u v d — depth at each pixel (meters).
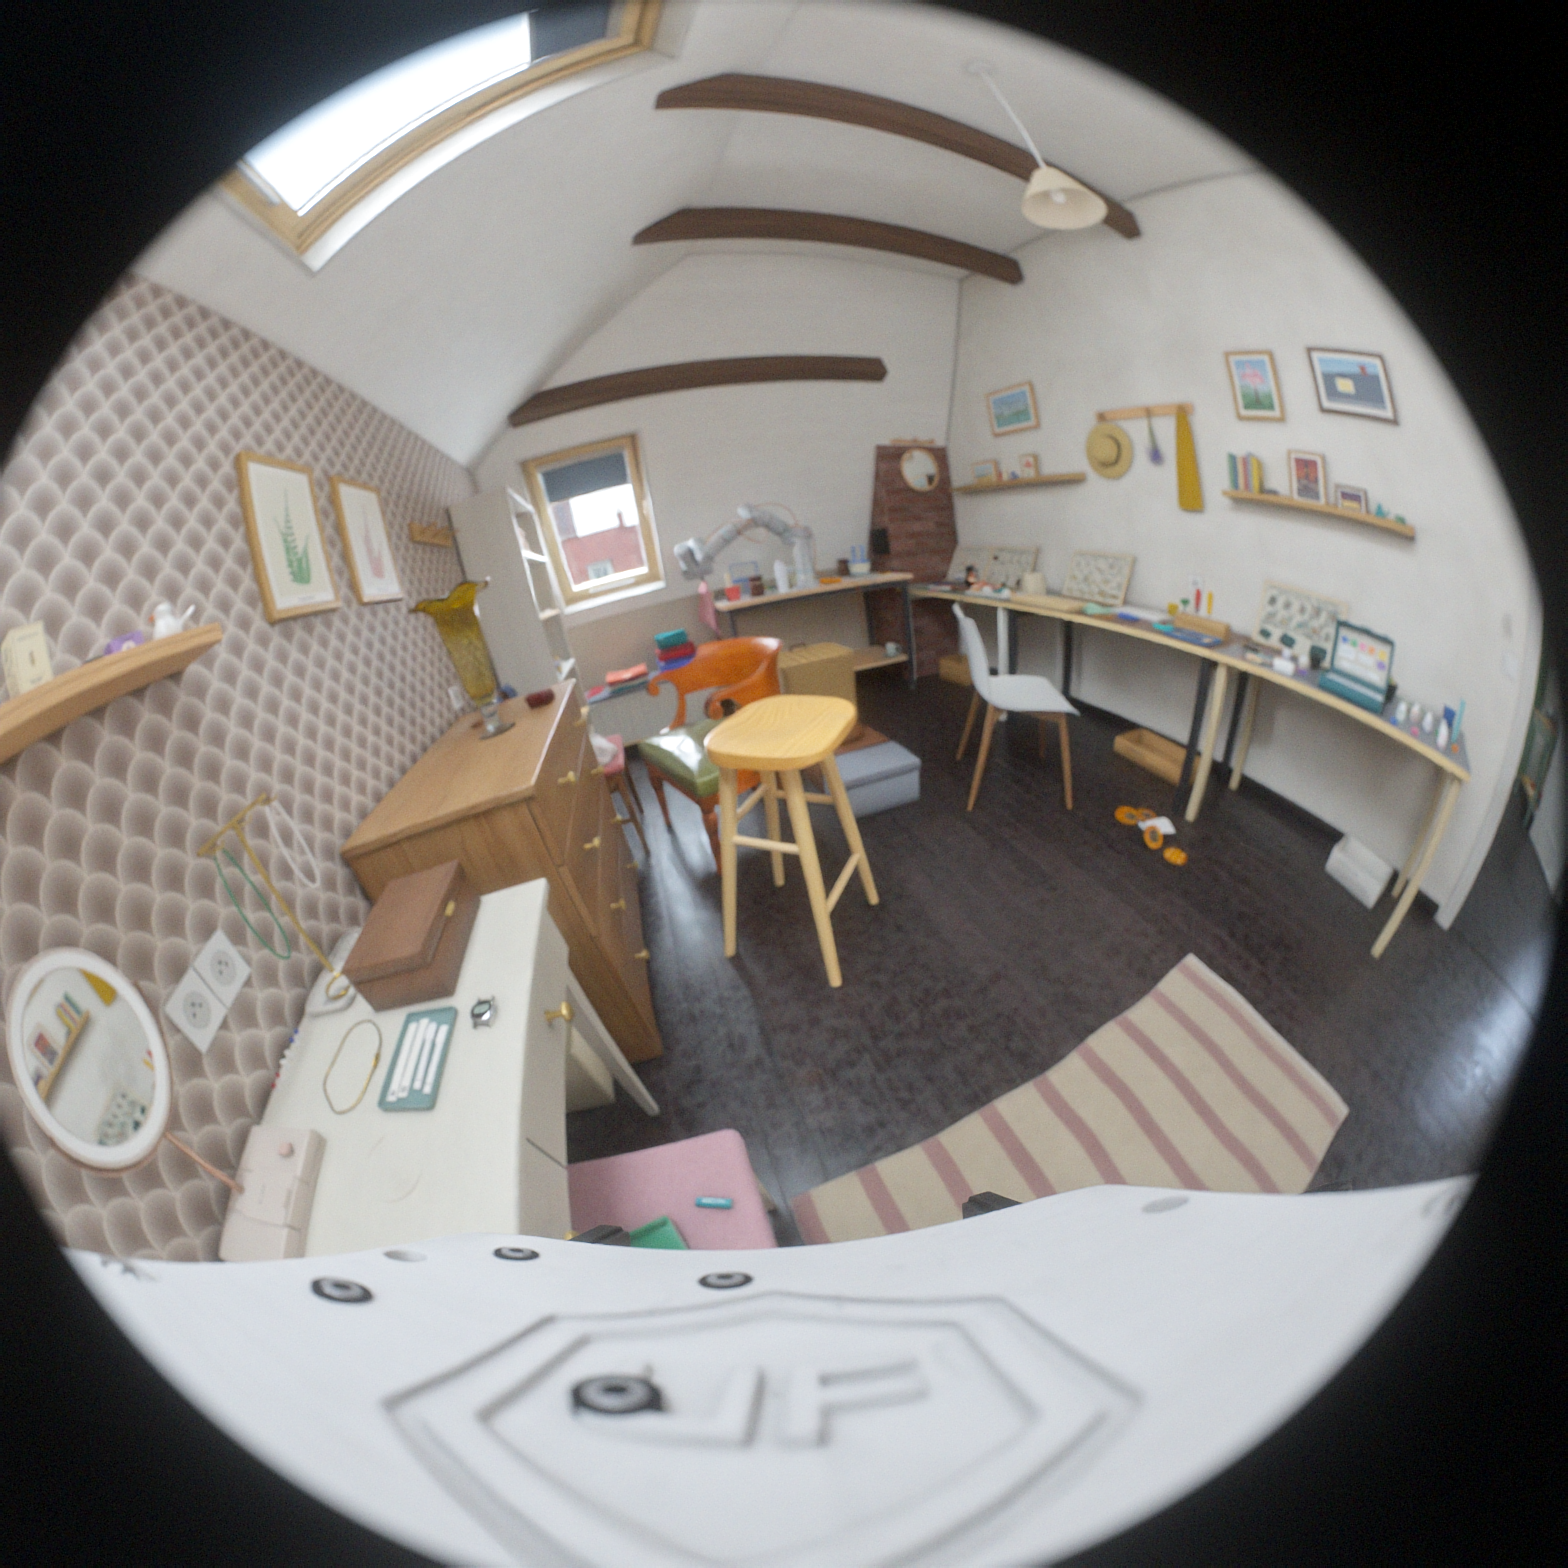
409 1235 0.245
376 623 1.045
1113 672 2.299
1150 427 1.317
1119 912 1.275
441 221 0.419
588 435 2.247
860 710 3.250
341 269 0.339
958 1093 0.956
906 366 2.304
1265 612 1.155
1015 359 1.847
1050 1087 0.885
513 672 2.129
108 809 0.218
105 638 0.198
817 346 2.119
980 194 0.813
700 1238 0.460
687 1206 0.503
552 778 0.989
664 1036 1.283
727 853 1.334
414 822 0.760
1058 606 1.960
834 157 0.709
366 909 0.792
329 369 0.624
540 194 0.535
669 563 3.133
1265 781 1.442
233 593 0.478
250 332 0.275
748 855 2.008
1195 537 1.426
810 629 3.749
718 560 3.233
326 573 0.776
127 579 0.220
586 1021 0.830
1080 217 0.429
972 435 2.562
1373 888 0.723
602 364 1.919
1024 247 1.176
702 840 2.177
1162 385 1.126
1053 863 1.562
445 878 0.627
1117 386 1.366
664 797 2.274
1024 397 1.961
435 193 0.305
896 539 3.147
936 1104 0.948
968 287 1.741
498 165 0.325
